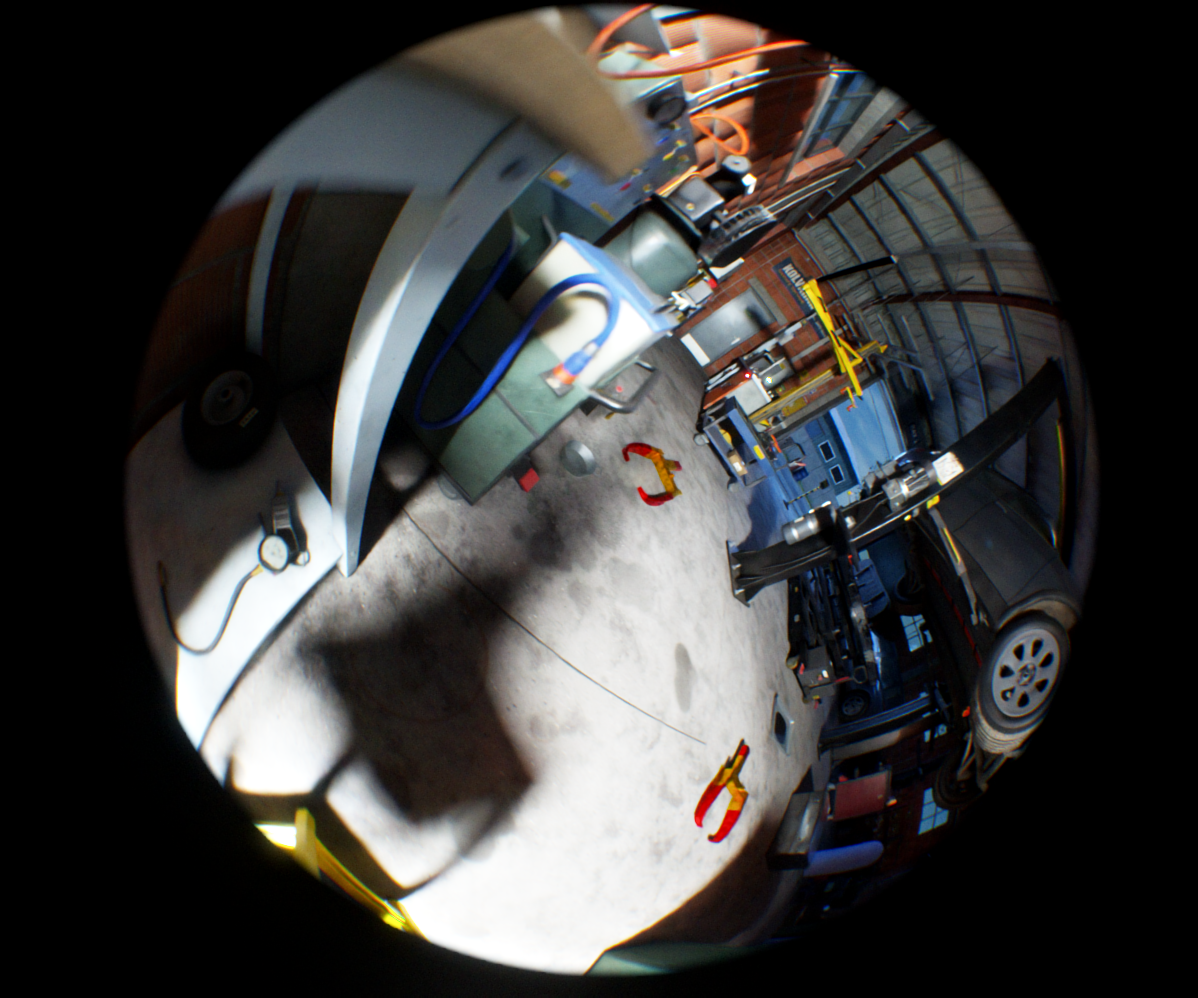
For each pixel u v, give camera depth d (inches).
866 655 74.02
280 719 8.19
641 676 41.61
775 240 162.55
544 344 18.51
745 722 55.23
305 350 18.09
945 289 71.36
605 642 40.31
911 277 95.59
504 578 34.13
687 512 80.45
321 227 8.73
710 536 85.10
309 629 15.29
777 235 146.38
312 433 21.89
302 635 14.45
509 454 24.52
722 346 233.09
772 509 189.07
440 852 9.53
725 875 21.81
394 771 13.62
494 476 26.47
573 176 13.43
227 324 6.35
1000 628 19.23
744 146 12.85
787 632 106.61
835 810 60.34
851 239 124.93
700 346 239.40
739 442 146.02
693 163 17.50
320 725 11.22
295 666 12.43
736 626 72.74
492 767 20.41
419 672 21.55
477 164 2.68
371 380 6.14
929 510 53.09
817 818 35.41
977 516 45.32
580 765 26.76
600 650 38.95
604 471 60.29
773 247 166.80
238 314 7.04
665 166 16.68
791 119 17.00
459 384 22.11
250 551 9.28
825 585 119.21
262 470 11.52
